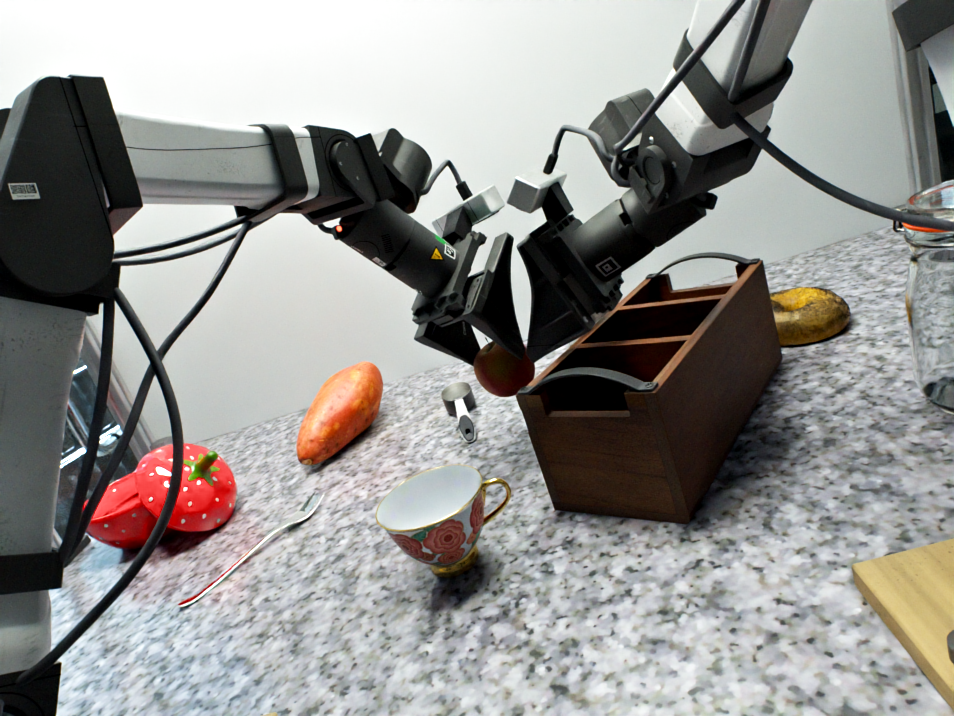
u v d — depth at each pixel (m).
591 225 0.599
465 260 0.650
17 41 0.974
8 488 0.360
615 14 0.949
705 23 0.414
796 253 1.054
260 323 1.107
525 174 0.595
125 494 0.902
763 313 0.691
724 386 0.598
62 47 0.976
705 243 1.051
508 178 1.025
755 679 0.385
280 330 1.110
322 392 0.935
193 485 0.791
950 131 2.730
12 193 0.355
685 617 0.444
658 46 0.962
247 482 0.925
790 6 0.379
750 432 0.626
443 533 0.530
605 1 0.944
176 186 0.455
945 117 2.741
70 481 1.758
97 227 0.389
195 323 1.109
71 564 0.862
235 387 1.144
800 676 0.377
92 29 0.968
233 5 0.954
